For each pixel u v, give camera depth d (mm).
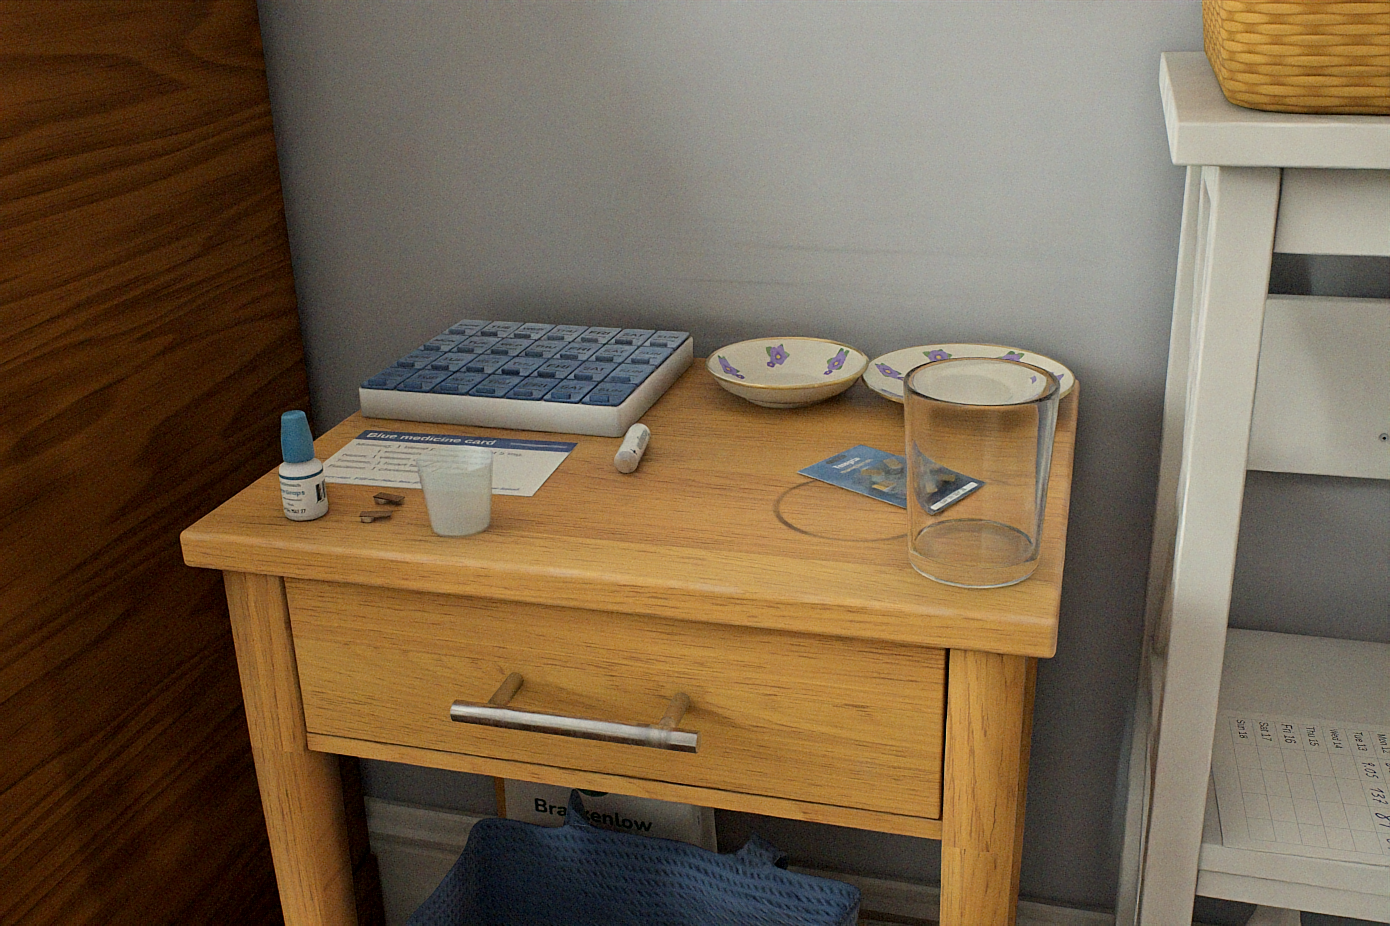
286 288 1138
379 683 820
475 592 758
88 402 922
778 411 957
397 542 778
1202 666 759
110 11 915
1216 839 803
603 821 1109
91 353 921
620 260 1090
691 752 726
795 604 708
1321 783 848
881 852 1219
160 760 1024
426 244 1130
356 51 1087
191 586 1044
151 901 1025
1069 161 973
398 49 1077
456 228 1118
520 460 884
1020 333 1025
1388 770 858
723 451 891
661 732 728
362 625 808
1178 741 778
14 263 850
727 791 784
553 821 1124
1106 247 987
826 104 1005
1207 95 720
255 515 819
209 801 1087
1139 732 1053
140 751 1001
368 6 1072
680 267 1078
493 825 1044
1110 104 953
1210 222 693
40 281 872
